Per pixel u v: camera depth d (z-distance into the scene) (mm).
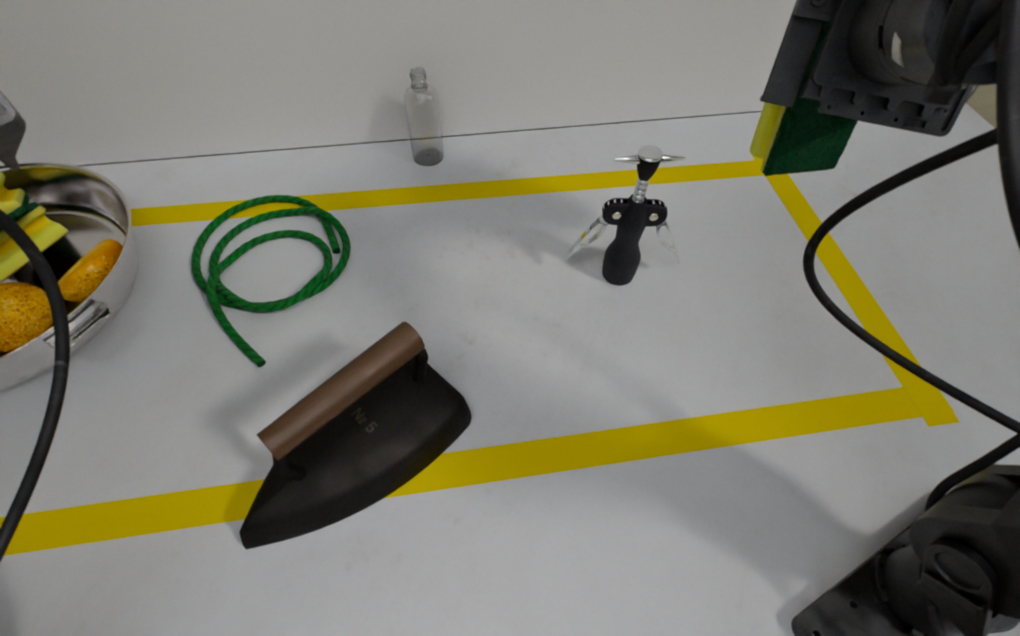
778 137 430
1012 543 291
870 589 411
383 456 435
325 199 674
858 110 336
